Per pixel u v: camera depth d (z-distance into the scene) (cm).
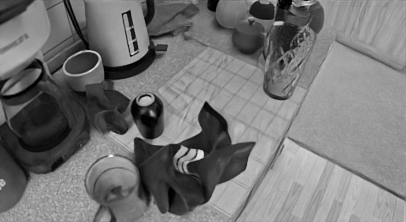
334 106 188.1
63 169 47.7
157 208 43.7
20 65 32.3
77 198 43.9
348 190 142.7
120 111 54.0
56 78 65.0
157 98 48.7
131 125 55.3
